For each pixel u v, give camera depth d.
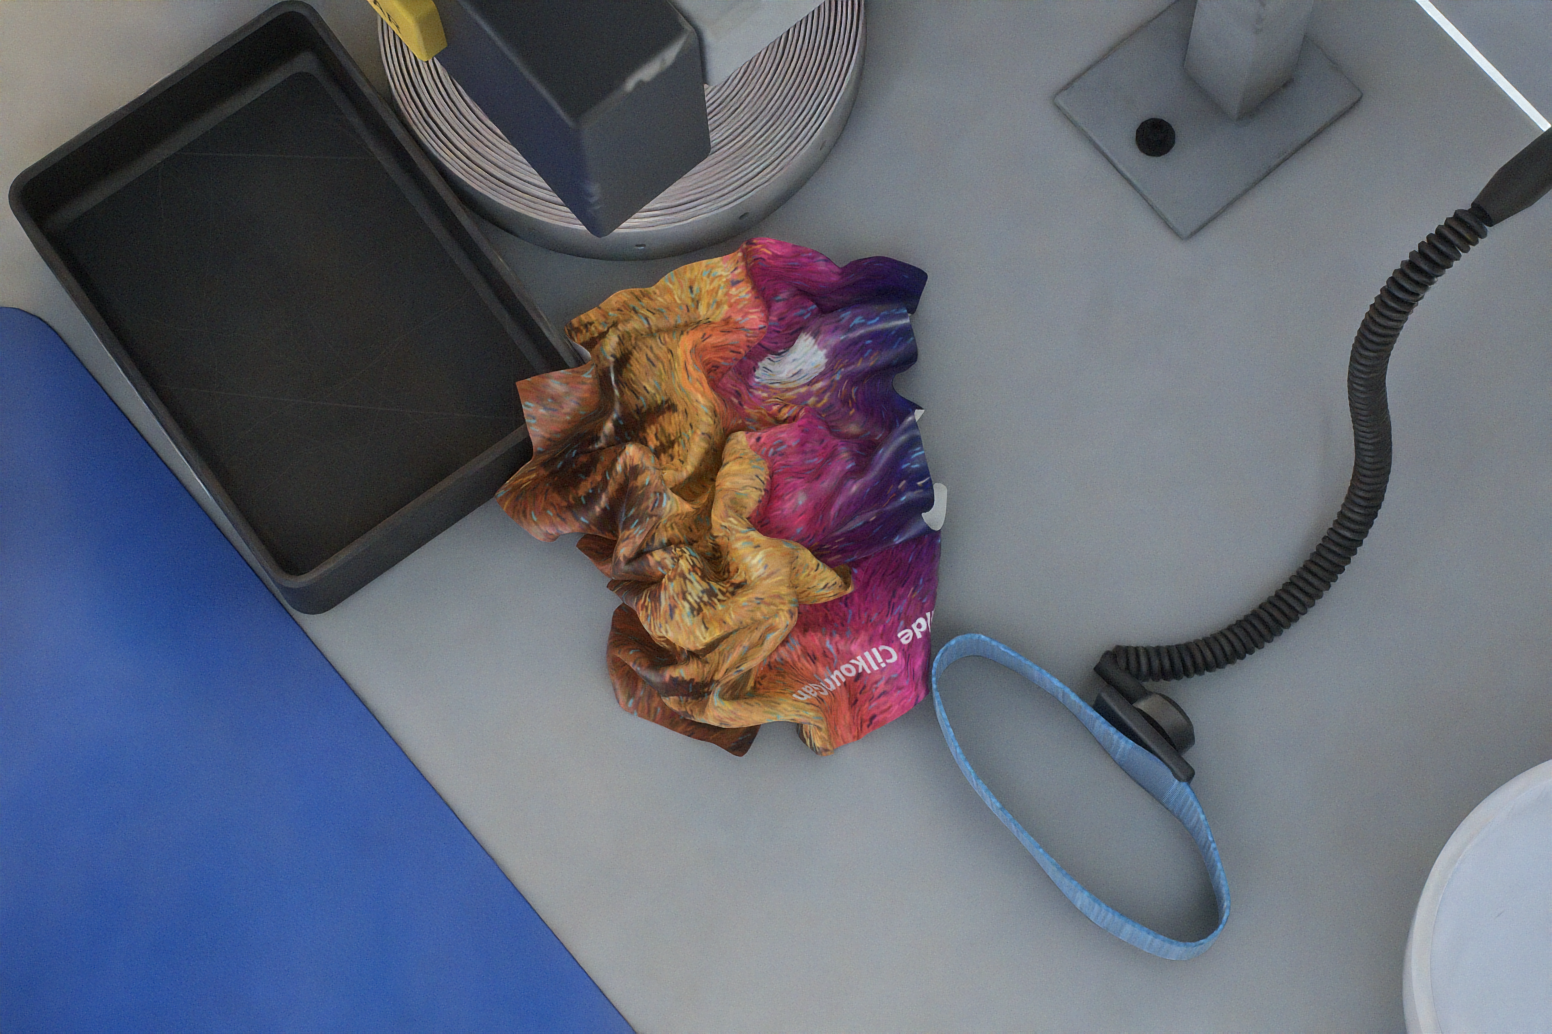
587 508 0.870
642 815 0.867
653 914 0.860
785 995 0.854
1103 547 0.883
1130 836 0.862
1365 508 0.860
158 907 0.863
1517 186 0.794
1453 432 0.888
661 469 0.875
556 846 0.866
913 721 0.872
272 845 0.866
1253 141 0.908
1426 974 0.773
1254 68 0.880
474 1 0.554
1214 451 0.889
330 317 0.902
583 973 0.855
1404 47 0.918
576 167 0.565
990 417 0.893
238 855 0.866
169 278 0.906
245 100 0.919
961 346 0.899
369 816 0.867
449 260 0.905
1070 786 0.866
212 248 0.908
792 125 0.898
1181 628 0.876
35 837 0.868
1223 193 0.904
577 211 0.590
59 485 0.894
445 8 0.567
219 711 0.876
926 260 0.905
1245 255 0.903
